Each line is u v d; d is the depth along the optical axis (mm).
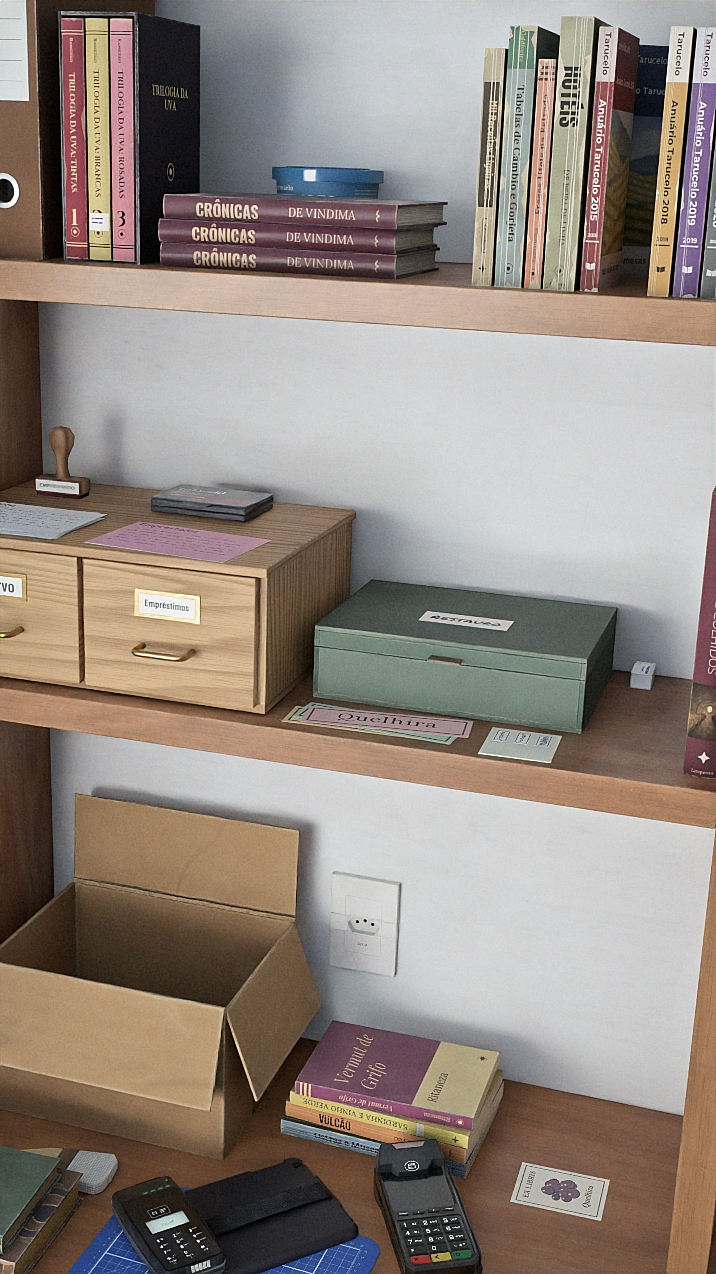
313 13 1571
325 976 1884
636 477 1600
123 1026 1650
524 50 1245
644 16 1477
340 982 1880
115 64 1360
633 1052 1784
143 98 1377
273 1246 1527
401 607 1593
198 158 1505
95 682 1524
